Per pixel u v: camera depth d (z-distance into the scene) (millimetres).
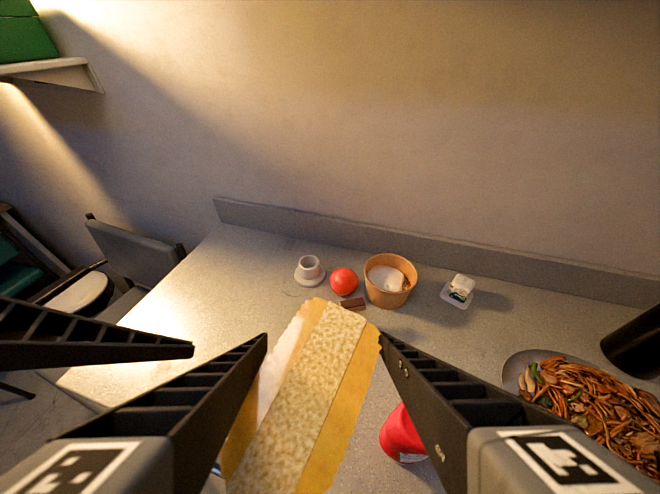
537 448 61
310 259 608
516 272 575
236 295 574
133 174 778
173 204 819
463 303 548
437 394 87
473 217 536
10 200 1169
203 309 547
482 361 462
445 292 569
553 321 523
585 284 543
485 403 83
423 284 596
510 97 386
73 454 60
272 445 129
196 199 768
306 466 125
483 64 370
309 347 160
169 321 526
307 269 567
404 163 503
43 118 731
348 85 441
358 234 642
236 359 132
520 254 544
